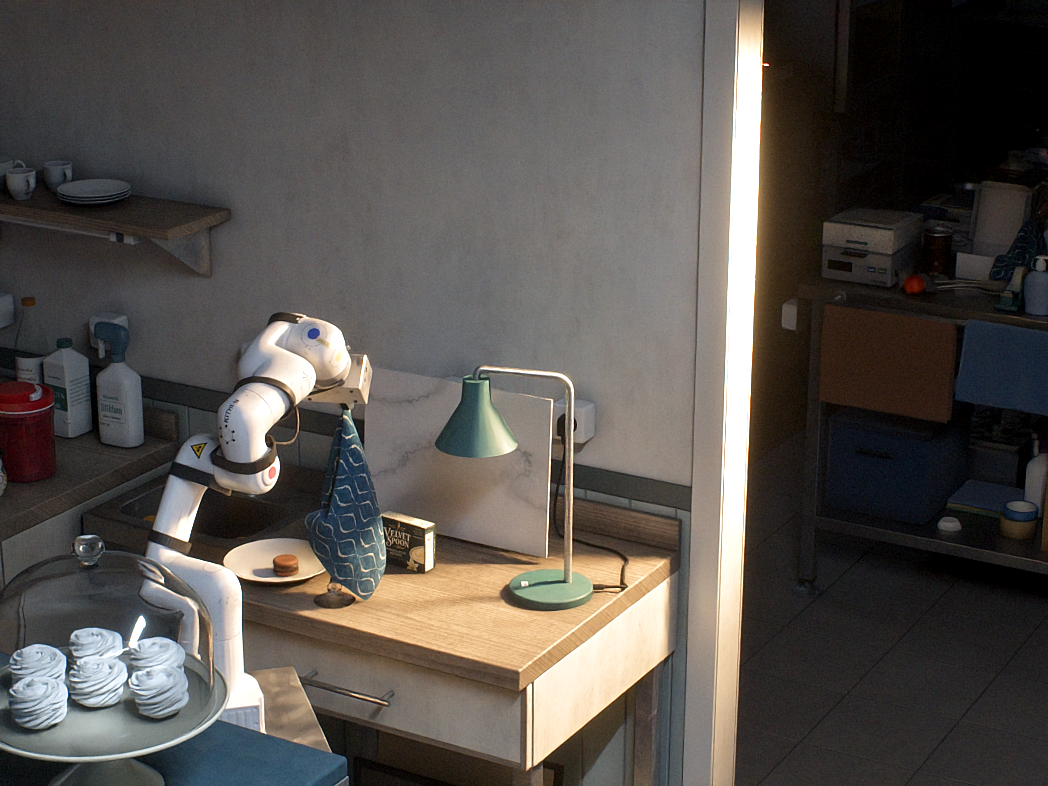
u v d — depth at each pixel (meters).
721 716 4.140
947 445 5.973
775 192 8.512
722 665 4.101
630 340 3.979
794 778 5.059
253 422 3.360
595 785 4.297
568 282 4.011
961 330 5.619
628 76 3.831
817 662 5.652
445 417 4.006
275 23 4.181
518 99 3.957
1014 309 5.525
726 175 3.777
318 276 4.297
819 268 9.344
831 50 8.677
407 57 4.051
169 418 4.573
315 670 3.810
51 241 4.632
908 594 6.068
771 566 6.255
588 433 4.044
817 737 5.254
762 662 5.652
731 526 4.027
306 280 4.315
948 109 10.837
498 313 4.108
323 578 3.903
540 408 3.898
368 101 4.123
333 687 3.747
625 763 4.247
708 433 3.938
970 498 6.031
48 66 4.501
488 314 4.120
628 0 3.790
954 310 5.576
